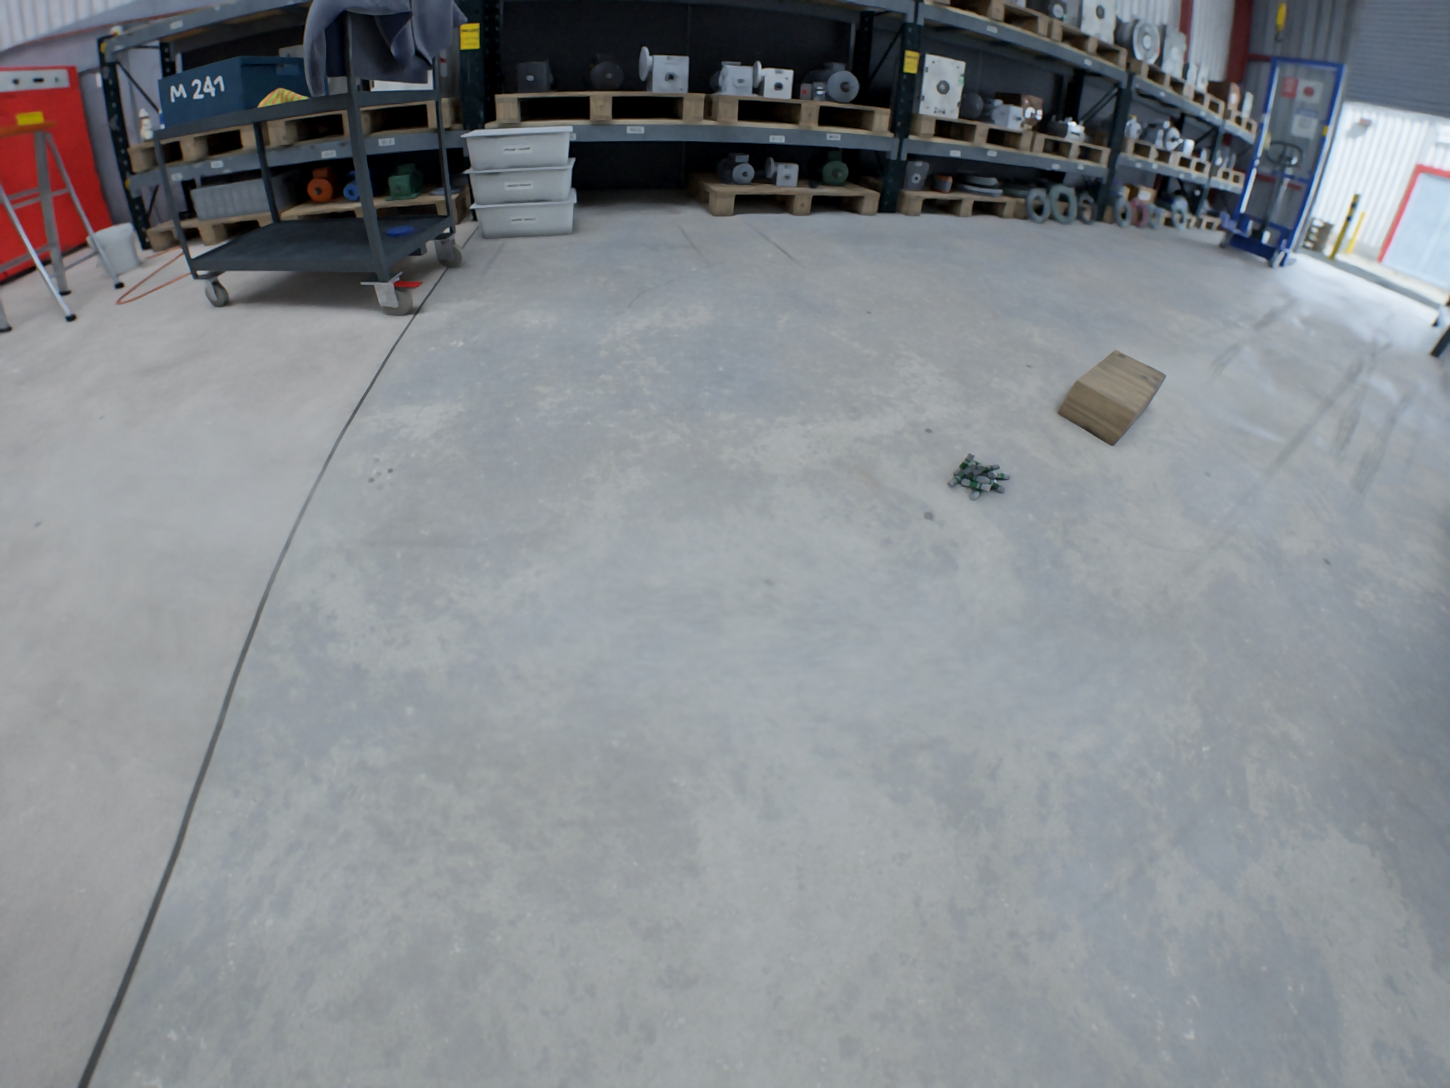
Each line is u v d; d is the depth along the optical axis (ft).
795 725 1.175
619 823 0.801
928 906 0.453
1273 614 1.009
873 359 3.712
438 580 1.702
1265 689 0.714
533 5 7.413
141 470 1.783
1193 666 0.969
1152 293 5.376
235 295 4.307
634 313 4.384
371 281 3.849
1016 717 1.045
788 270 5.582
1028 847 0.551
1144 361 3.572
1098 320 4.467
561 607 1.665
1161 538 1.709
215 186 5.840
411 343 3.659
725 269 5.537
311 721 0.918
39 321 3.090
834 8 8.169
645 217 7.661
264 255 3.896
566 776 0.954
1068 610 1.465
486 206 6.122
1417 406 1.996
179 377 2.745
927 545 1.978
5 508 1.067
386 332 3.800
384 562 1.733
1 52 3.879
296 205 7.019
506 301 4.519
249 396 2.710
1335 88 5.185
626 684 1.345
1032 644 1.348
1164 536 1.715
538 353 3.648
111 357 2.781
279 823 0.521
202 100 2.969
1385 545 0.986
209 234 6.009
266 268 3.713
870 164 10.305
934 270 5.807
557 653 1.450
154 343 3.141
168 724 0.657
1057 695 1.085
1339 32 6.656
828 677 1.365
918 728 1.097
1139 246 8.115
